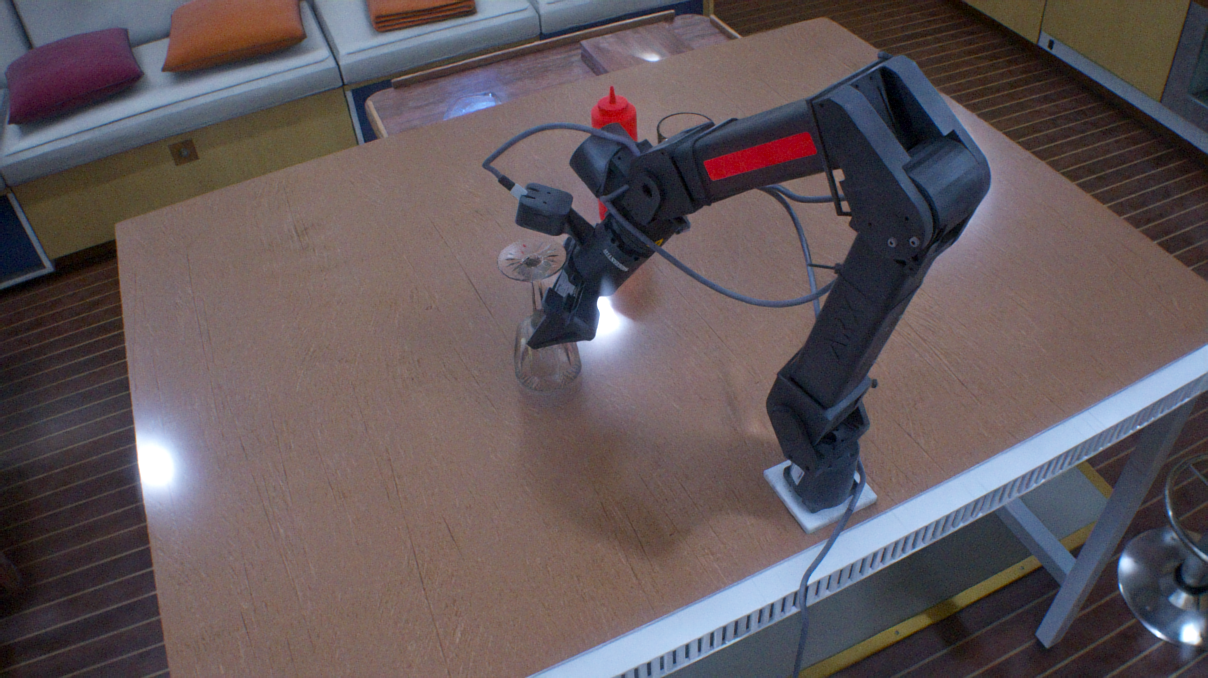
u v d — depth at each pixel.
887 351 1.035
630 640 0.806
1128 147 2.737
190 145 2.493
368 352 1.083
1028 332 1.043
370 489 0.938
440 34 2.578
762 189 0.805
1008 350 1.024
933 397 0.982
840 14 3.459
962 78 3.072
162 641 1.718
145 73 2.517
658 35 2.192
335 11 2.707
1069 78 3.054
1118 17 2.710
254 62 2.498
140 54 2.616
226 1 2.510
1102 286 1.091
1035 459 0.917
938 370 1.009
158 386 1.063
